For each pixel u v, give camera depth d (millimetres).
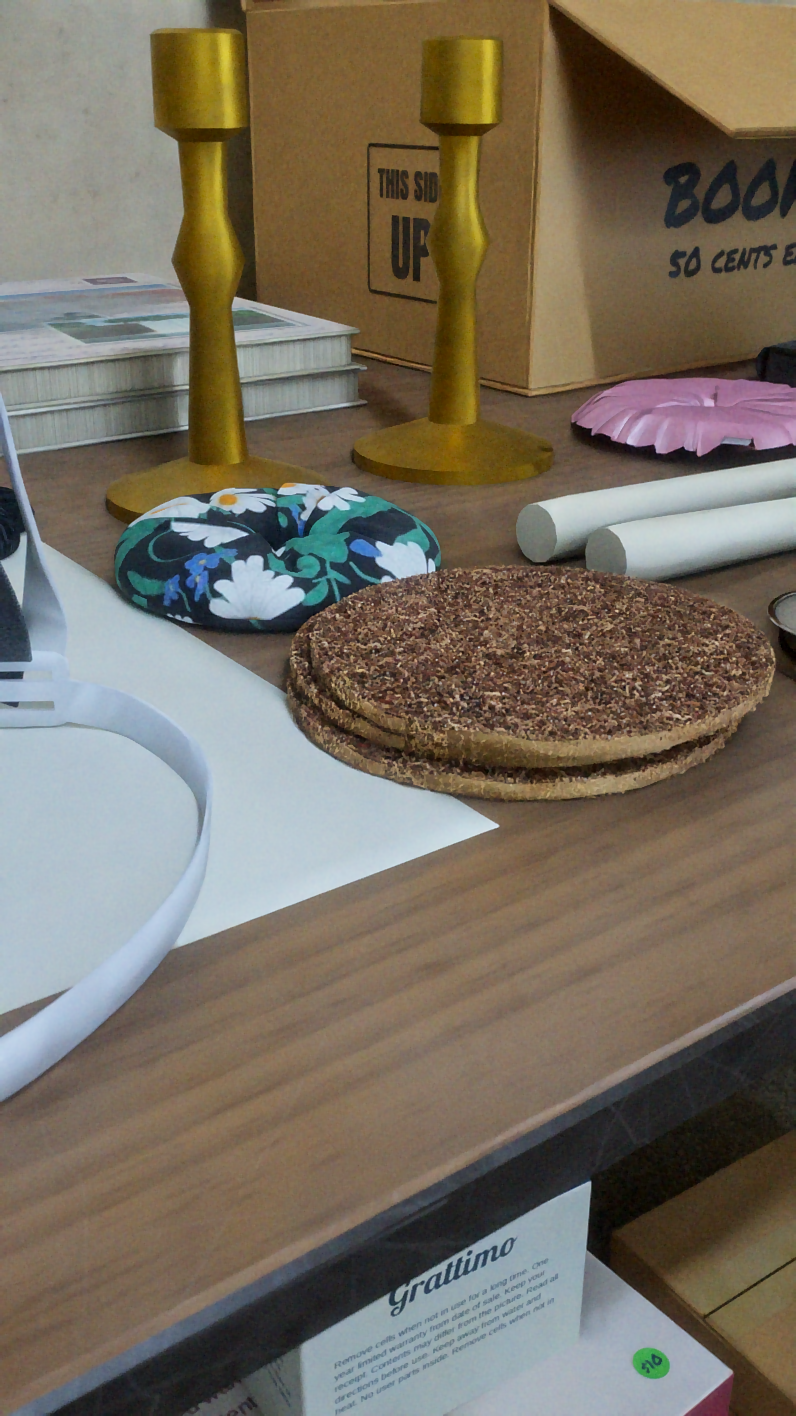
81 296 801
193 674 392
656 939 272
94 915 278
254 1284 196
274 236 888
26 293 811
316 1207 207
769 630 400
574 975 261
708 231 782
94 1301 191
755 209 801
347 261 834
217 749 348
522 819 316
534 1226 653
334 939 271
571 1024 247
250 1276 196
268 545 428
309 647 383
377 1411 641
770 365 768
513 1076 234
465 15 705
